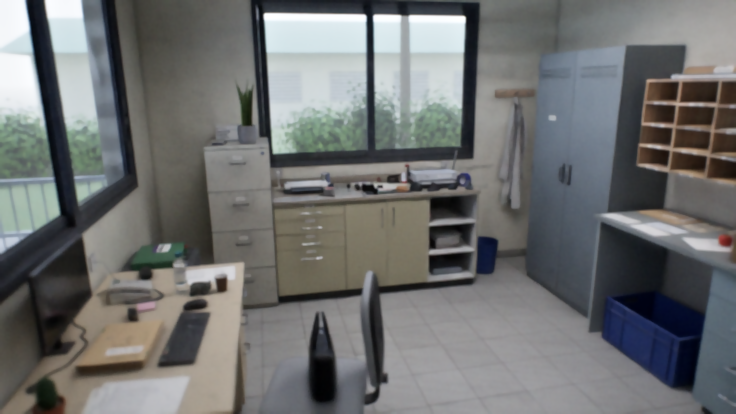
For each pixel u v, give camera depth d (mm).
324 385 2004
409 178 4379
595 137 3453
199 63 3998
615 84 3227
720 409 2464
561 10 4490
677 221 3082
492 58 4502
